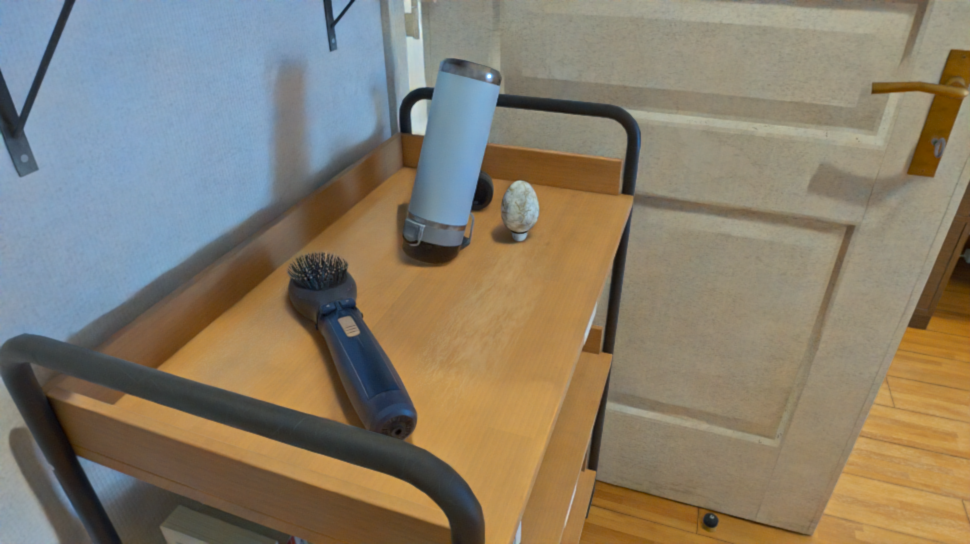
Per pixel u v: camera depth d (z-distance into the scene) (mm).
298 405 591
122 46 588
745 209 1078
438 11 1085
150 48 619
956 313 2154
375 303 738
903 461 1590
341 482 440
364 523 441
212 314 702
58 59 530
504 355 654
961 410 1744
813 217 1043
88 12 548
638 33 995
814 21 904
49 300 563
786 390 1243
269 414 387
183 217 703
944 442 1642
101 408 503
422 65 2348
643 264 1202
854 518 1445
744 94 986
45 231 547
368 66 1030
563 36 1038
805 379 1203
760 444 1319
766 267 1119
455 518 363
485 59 1100
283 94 834
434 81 1154
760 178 1040
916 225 990
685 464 1418
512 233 862
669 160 1079
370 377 551
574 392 1080
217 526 608
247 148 785
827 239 1060
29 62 507
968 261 2447
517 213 823
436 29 1102
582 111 956
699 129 1035
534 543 828
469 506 363
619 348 1322
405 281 779
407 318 712
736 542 1398
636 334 1289
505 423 570
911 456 1604
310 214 855
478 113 750
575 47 1040
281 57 816
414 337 681
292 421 382
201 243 737
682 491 1464
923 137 921
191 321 672
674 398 1339
